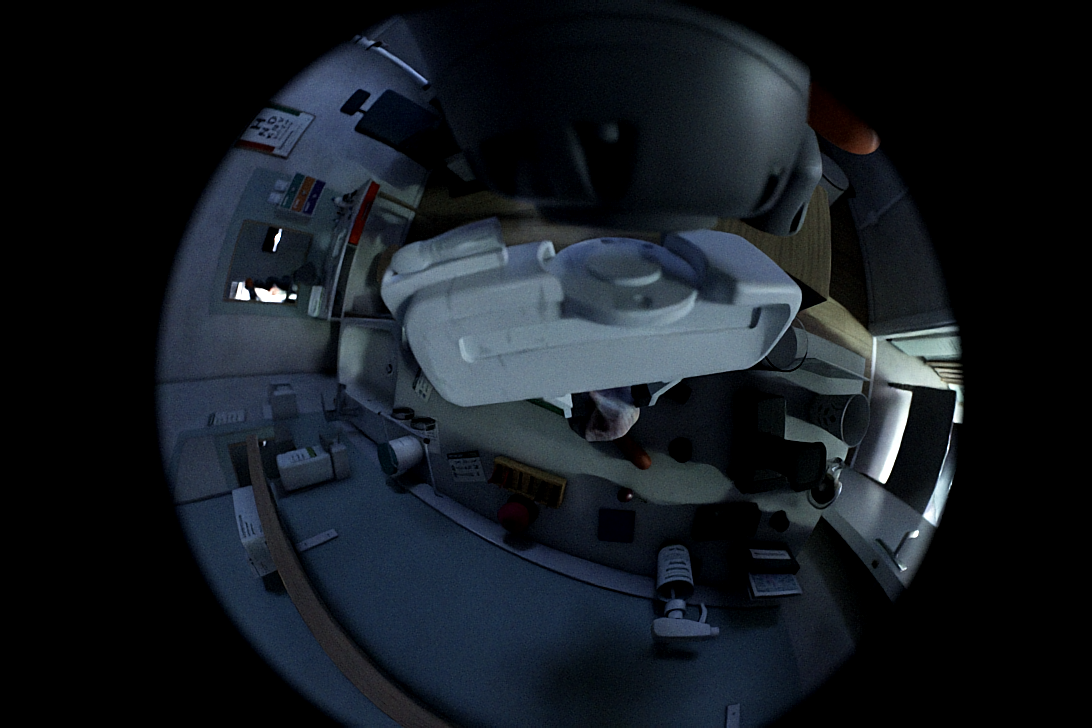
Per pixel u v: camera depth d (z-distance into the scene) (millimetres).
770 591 187
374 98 615
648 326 75
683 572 279
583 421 178
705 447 346
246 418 417
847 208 497
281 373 1007
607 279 80
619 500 378
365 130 586
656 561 379
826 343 249
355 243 1068
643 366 115
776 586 192
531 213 1337
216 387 386
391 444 501
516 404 460
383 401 801
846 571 190
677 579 266
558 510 445
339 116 494
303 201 672
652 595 331
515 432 465
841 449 236
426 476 578
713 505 341
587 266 86
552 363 108
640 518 389
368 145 938
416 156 944
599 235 1205
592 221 51
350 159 883
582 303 76
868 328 605
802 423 277
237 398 469
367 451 651
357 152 895
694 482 354
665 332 100
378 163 1137
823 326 779
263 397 626
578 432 187
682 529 361
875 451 583
